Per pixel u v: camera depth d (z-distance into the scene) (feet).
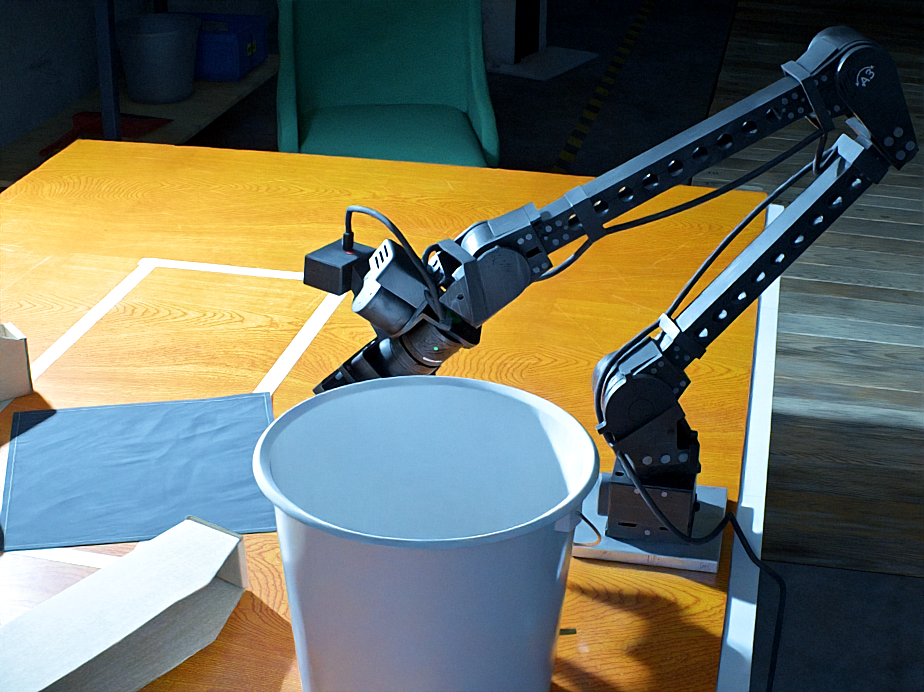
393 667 3.847
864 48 4.514
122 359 6.474
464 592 3.730
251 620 4.762
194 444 5.794
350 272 4.881
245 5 21.341
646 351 4.964
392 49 12.700
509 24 19.886
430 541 3.605
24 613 4.440
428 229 7.928
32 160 14.286
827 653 8.489
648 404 4.928
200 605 4.810
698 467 5.095
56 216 8.080
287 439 4.159
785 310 12.944
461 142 11.770
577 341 6.695
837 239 14.528
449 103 12.829
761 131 4.672
